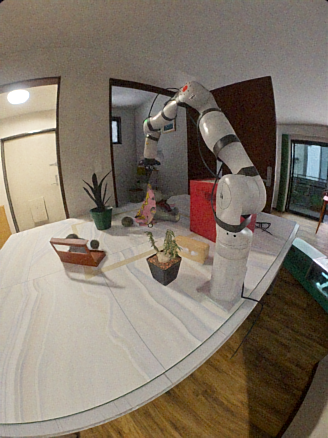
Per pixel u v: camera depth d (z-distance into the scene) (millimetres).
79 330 303
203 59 1098
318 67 550
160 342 292
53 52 593
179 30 668
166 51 987
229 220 309
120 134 2784
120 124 2706
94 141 1165
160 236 819
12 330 237
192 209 795
